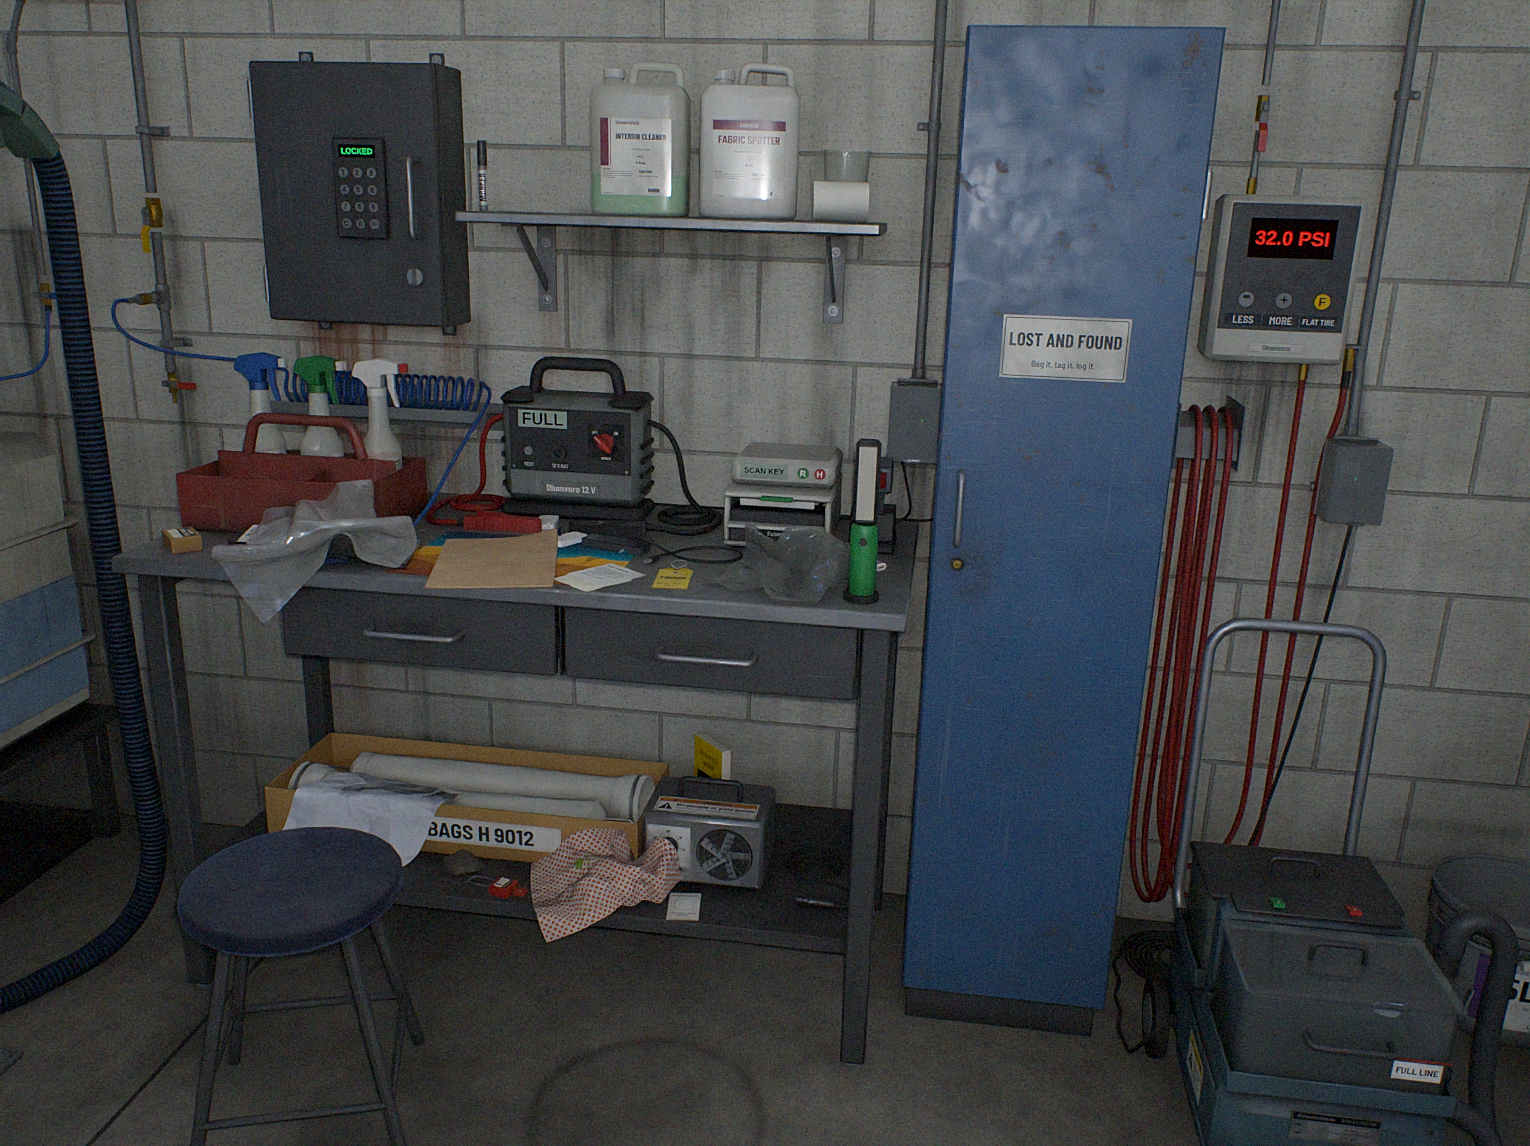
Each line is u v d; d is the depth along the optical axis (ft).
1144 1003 7.689
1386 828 8.563
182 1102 6.978
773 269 8.112
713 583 6.894
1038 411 6.529
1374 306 7.579
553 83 7.988
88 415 7.320
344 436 8.894
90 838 9.713
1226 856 7.245
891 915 9.026
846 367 8.222
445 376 8.654
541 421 7.994
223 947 5.958
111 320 8.909
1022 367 6.476
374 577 6.848
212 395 8.956
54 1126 6.772
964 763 7.155
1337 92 7.335
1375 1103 6.058
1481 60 7.179
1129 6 7.370
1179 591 8.166
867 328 8.130
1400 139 7.293
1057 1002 7.504
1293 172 7.491
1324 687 8.350
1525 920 8.320
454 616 6.908
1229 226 7.311
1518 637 8.068
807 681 6.704
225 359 8.312
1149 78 6.004
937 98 7.604
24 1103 6.935
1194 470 7.369
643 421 7.983
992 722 7.058
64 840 9.417
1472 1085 6.671
